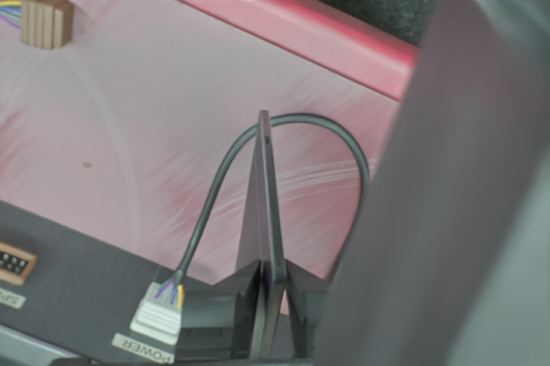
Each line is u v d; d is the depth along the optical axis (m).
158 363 0.207
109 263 0.513
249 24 0.417
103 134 0.475
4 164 0.500
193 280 0.536
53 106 0.467
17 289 0.458
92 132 0.475
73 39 0.437
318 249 0.509
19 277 0.459
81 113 0.468
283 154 0.466
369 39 0.420
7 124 0.480
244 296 0.248
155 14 0.421
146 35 0.430
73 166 0.493
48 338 0.437
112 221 0.518
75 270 0.493
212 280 0.539
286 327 0.538
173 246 0.524
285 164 0.471
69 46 0.440
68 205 0.514
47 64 0.450
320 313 0.224
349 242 0.052
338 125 0.443
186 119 0.460
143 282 0.512
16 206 0.520
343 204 0.483
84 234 0.526
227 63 0.434
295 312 0.273
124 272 0.512
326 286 0.255
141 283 0.510
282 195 0.485
